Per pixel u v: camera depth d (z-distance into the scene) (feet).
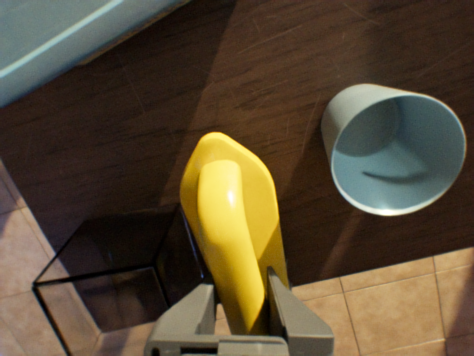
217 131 0.866
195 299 0.642
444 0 0.750
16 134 0.881
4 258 4.128
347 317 4.314
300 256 0.990
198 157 0.756
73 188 0.931
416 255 0.979
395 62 0.798
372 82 0.815
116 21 0.462
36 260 4.126
